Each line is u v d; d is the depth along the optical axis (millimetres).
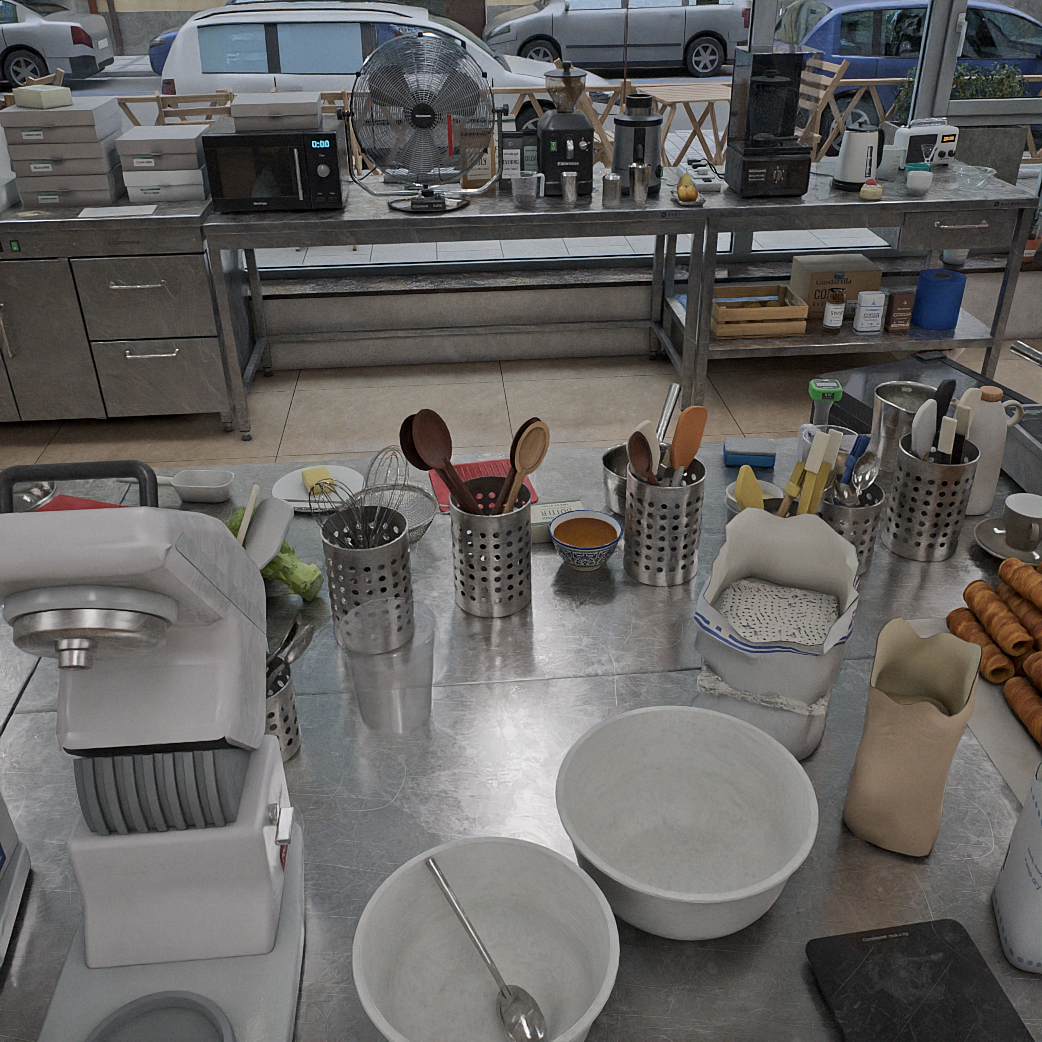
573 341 4648
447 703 1364
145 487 783
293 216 3605
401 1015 952
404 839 1163
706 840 1149
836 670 1195
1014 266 3882
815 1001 985
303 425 4087
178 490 1822
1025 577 1398
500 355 4651
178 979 974
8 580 726
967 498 1638
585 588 1594
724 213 3673
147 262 3591
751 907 977
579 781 1114
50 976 1016
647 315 4616
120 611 767
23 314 3645
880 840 1136
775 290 4231
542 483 1890
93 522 726
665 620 1519
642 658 1442
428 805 1207
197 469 1951
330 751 1287
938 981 979
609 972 880
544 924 1018
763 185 3727
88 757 975
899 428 1855
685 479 1615
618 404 4234
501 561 1478
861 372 3201
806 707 1212
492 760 1271
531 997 952
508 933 1028
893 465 1900
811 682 1182
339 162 3596
